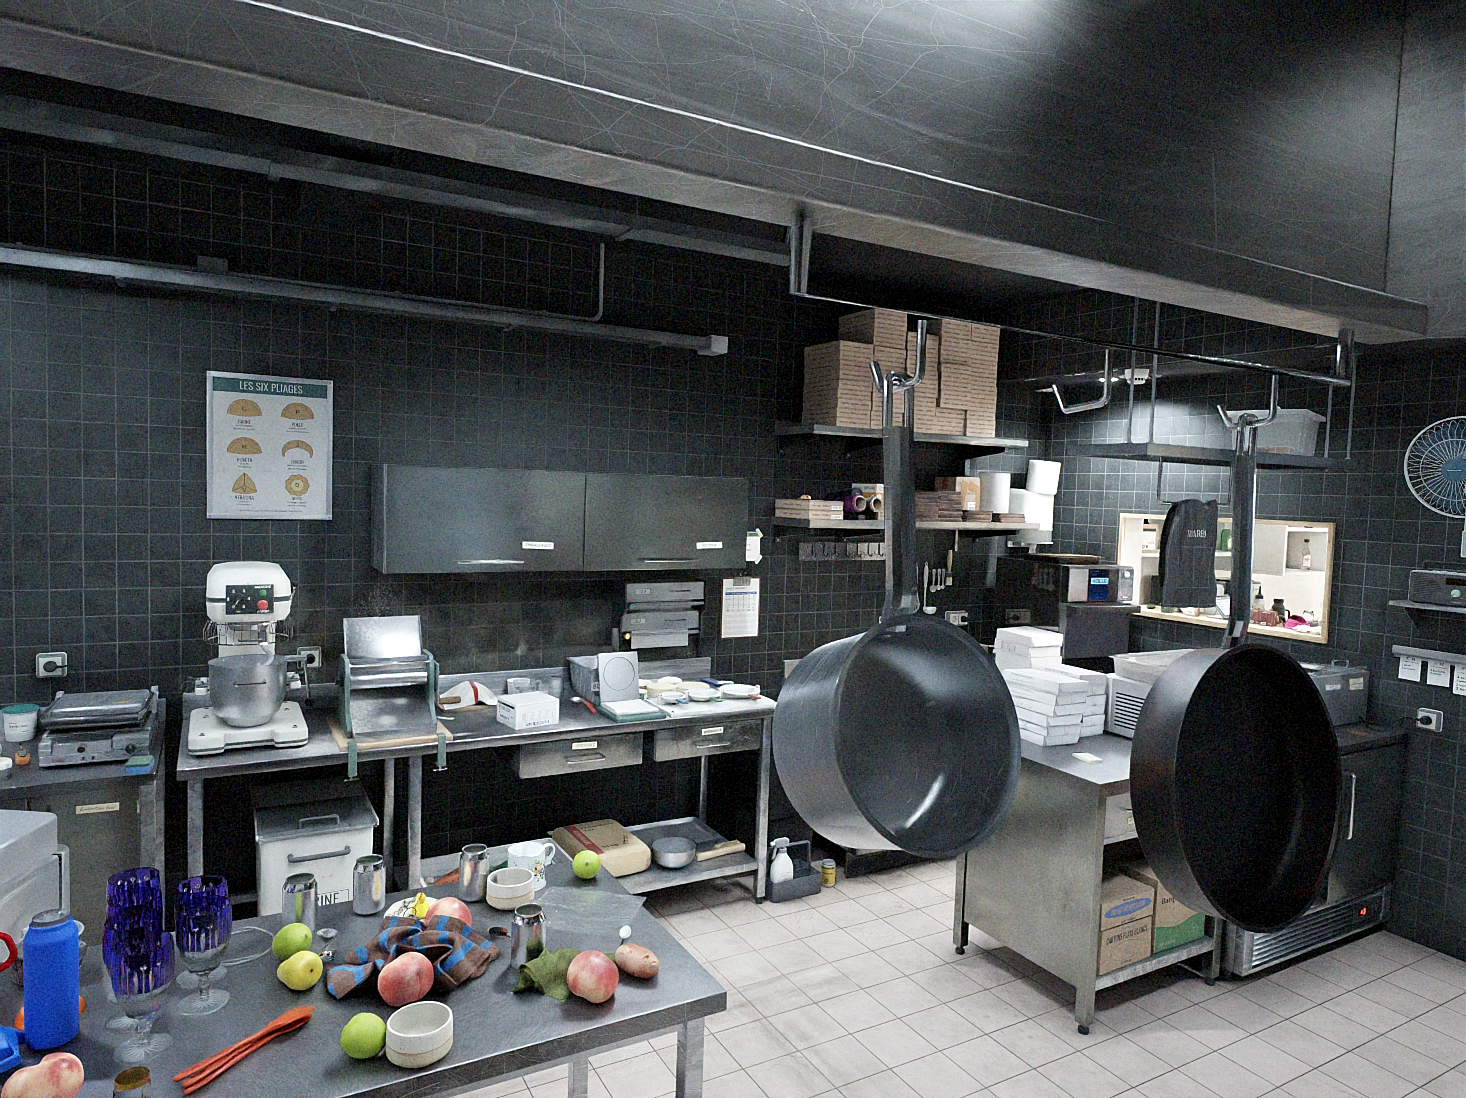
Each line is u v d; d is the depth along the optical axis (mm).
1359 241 817
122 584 3399
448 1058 1505
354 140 2746
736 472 4650
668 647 4527
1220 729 791
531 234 4057
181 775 2925
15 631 3252
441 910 1865
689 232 3389
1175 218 692
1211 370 4517
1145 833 722
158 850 3458
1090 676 3689
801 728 553
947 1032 3173
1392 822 3954
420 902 1971
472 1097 2757
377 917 1980
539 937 1776
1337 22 778
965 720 619
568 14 455
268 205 3549
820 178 492
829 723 528
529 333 4083
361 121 402
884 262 4373
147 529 3426
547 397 4143
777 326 4711
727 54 500
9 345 3190
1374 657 4092
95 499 3341
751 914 4008
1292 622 4514
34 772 2845
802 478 4849
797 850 4453
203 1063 1430
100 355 3320
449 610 3992
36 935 1476
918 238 555
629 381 4332
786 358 4750
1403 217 828
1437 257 805
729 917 3973
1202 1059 3067
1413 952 3863
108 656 3393
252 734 3143
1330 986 3565
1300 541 6149
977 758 605
